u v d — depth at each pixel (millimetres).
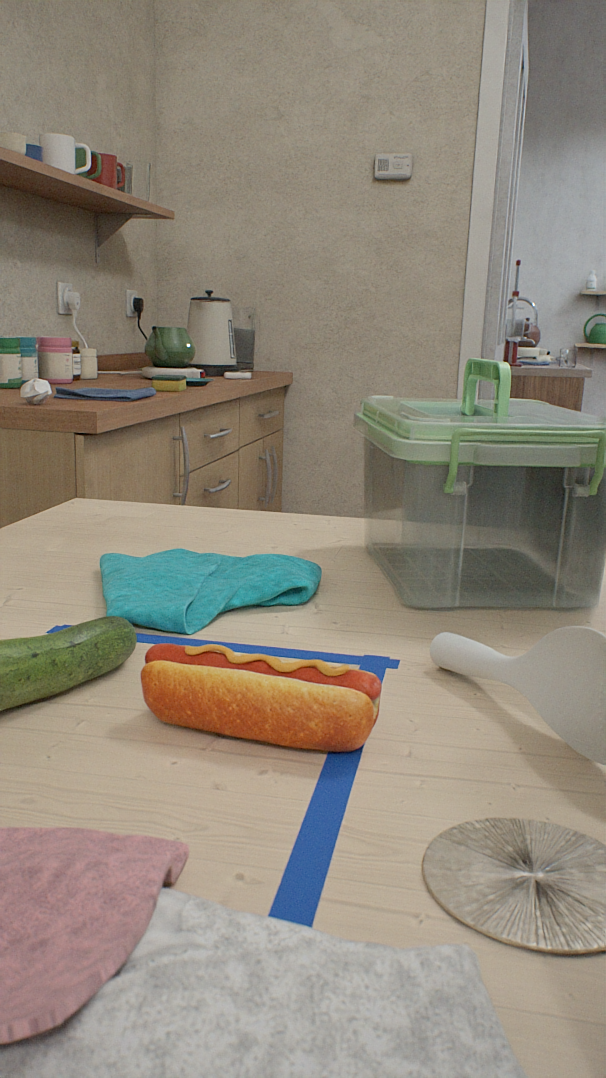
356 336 3016
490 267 2952
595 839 460
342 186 2923
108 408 1633
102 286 2686
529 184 6168
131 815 472
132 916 344
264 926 359
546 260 6249
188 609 774
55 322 2420
